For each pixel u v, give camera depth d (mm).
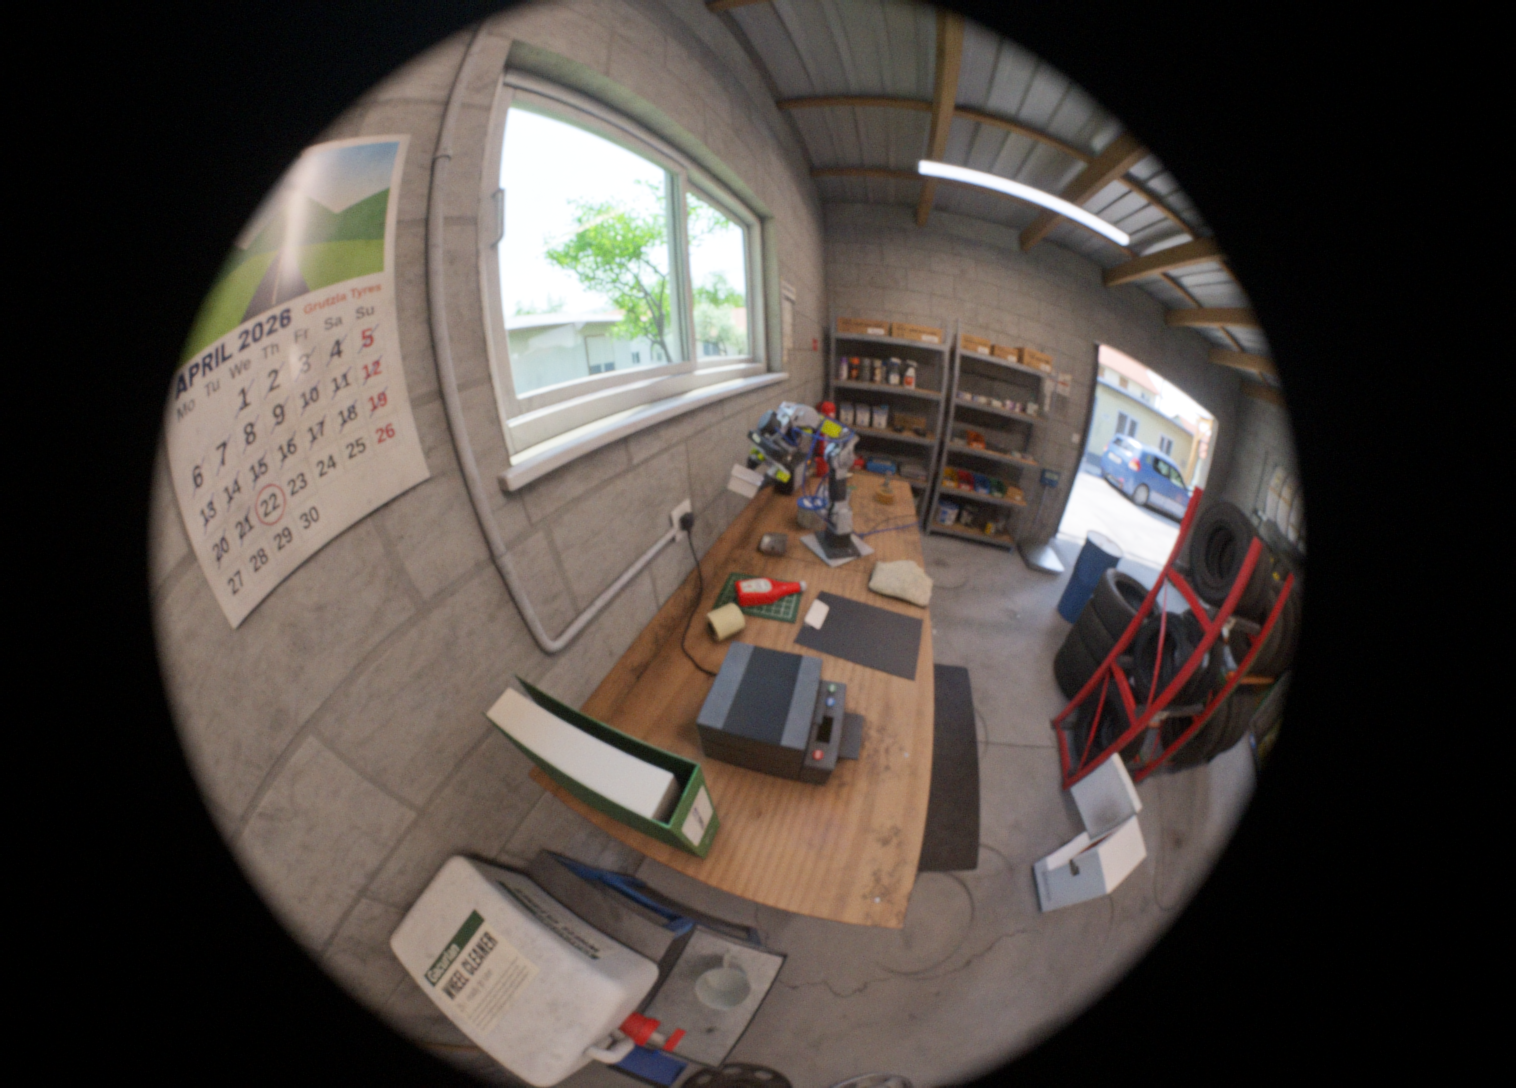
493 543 363
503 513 389
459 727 334
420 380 232
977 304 1877
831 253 2184
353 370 149
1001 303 1750
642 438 643
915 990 314
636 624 746
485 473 350
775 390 1416
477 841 323
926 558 2588
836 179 1489
